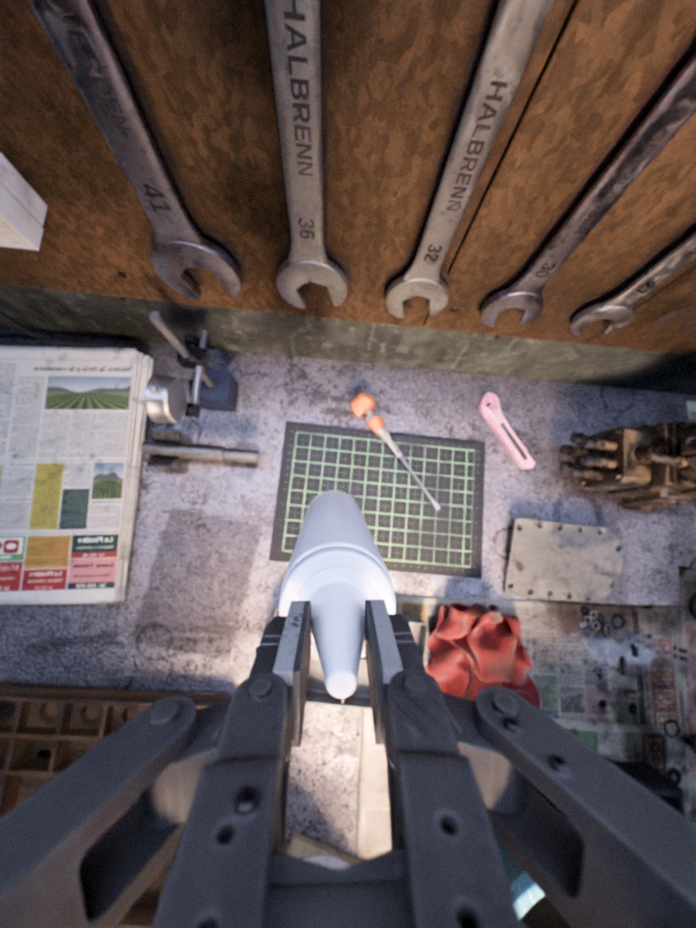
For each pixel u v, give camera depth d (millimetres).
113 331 569
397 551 569
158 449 522
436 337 523
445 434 609
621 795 55
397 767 58
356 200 295
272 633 105
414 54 202
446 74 210
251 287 413
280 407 596
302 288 408
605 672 564
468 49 199
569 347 526
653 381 614
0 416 526
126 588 535
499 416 604
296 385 604
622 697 560
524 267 354
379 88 219
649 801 54
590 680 560
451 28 191
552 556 568
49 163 281
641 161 236
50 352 546
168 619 532
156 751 62
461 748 70
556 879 60
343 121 238
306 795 509
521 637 538
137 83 224
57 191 305
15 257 390
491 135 227
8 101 240
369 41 198
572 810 55
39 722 483
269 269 382
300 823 503
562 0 178
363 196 291
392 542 571
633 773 518
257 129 246
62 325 561
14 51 213
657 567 598
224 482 570
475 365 600
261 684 76
